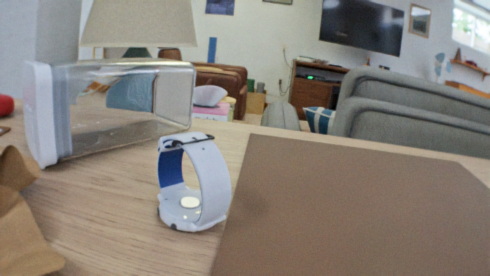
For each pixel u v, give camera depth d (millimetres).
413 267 156
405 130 494
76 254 145
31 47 487
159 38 550
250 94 3494
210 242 181
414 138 495
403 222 211
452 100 537
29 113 232
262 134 400
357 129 513
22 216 136
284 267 160
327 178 285
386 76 544
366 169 316
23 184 171
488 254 157
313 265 163
